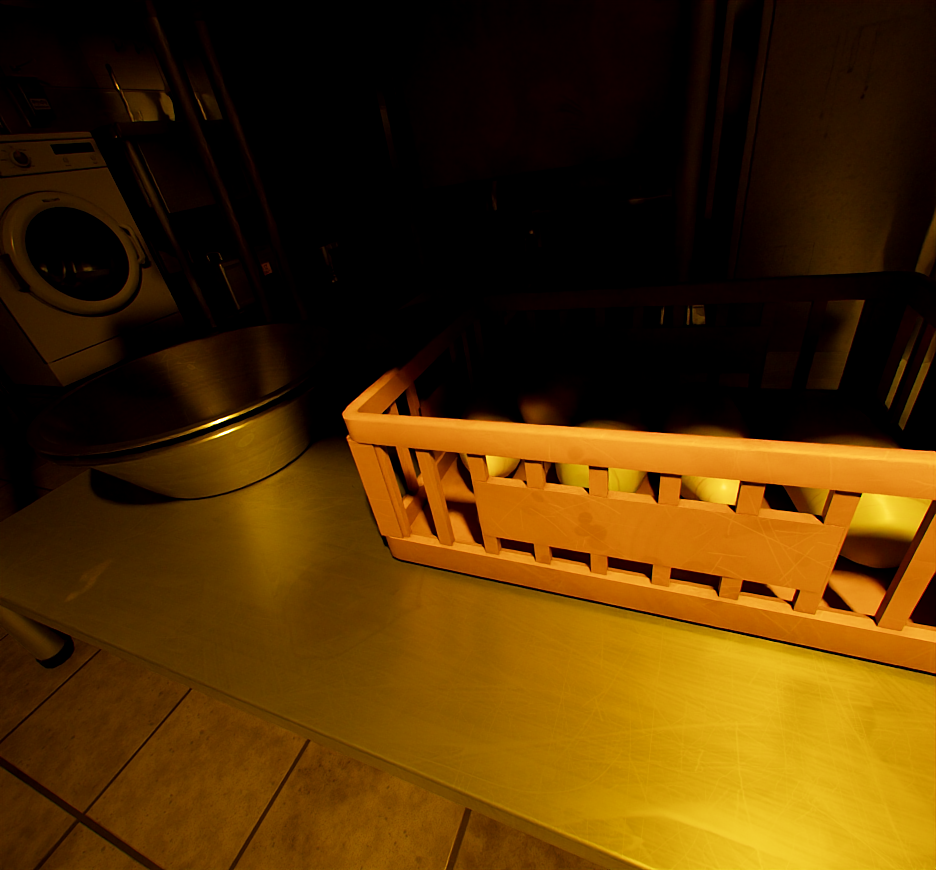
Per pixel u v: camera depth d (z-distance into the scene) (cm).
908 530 31.3
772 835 24.4
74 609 46.9
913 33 54.3
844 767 26.3
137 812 50.0
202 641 41.0
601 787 27.4
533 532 35.8
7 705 64.0
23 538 59.3
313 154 113.5
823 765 26.6
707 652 33.1
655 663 33.0
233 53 91.7
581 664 33.8
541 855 41.8
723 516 28.6
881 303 45.2
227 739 55.2
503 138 88.9
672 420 43.7
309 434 64.7
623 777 27.6
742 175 67.3
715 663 32.4
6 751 58.4
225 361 78.9
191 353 77.3
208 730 56.5
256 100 97.4
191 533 54.6
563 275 208.7
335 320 205.0
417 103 91.0
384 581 43.5
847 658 31.3
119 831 48.7
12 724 61.4
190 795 50.6
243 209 310.7
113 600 47.1
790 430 41.0
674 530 30.6
